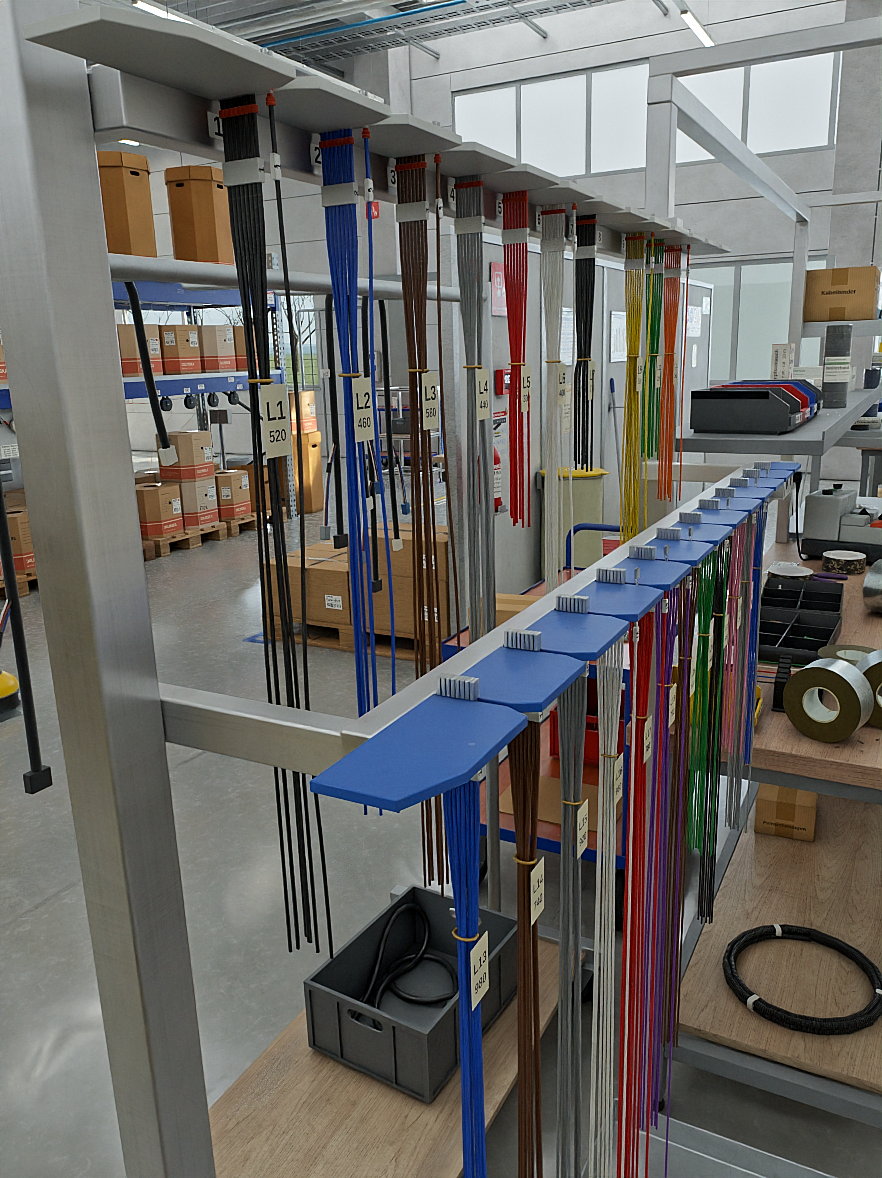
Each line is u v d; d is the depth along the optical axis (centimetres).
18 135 40.9
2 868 289.8
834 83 993.2
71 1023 221.1
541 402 514.8
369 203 54.9
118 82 42.5
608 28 1083.1
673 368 127.5
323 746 46.5
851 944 210.7
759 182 216.3
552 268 87.1
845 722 155.2
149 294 706.7
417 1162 162.2
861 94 935.5
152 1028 53.0
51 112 41.6
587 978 218.7
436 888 272.2
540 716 57.9
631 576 74.3
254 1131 169.7
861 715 153.2
